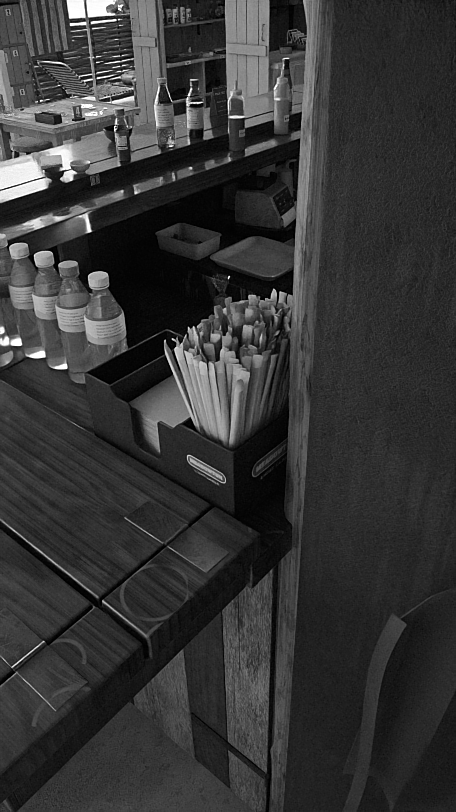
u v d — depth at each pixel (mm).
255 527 856
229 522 810
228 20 5626
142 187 2078
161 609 706
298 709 1029
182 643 757
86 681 636
